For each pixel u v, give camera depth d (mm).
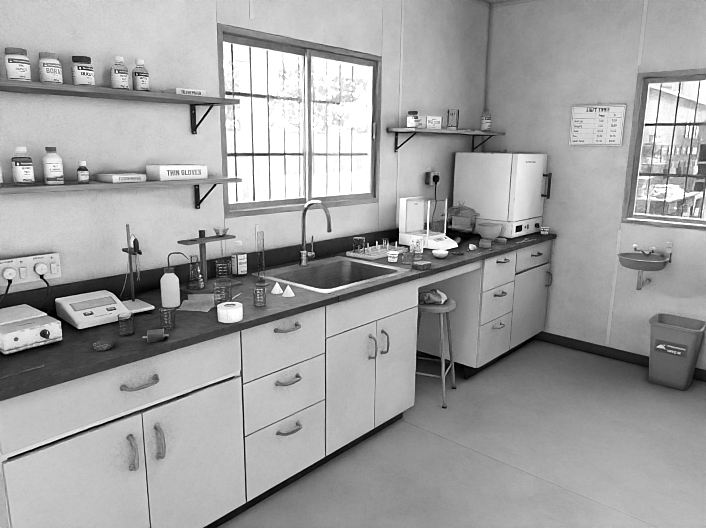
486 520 2243
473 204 3966
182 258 2535
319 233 3185
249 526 2191
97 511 1706
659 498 2397
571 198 4022
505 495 2405
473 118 4276
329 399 2465
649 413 3168
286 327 2199
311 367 2344
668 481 2521
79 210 2160
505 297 3680
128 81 2114
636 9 3562
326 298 2314
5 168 1949
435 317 3694
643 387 3513
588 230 3974
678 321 3623
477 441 2845
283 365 2217
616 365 3866
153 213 2395
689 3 3366
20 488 1524
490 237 3774
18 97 1946
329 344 2410
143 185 2108
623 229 3814
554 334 4261
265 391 2164
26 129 1980
